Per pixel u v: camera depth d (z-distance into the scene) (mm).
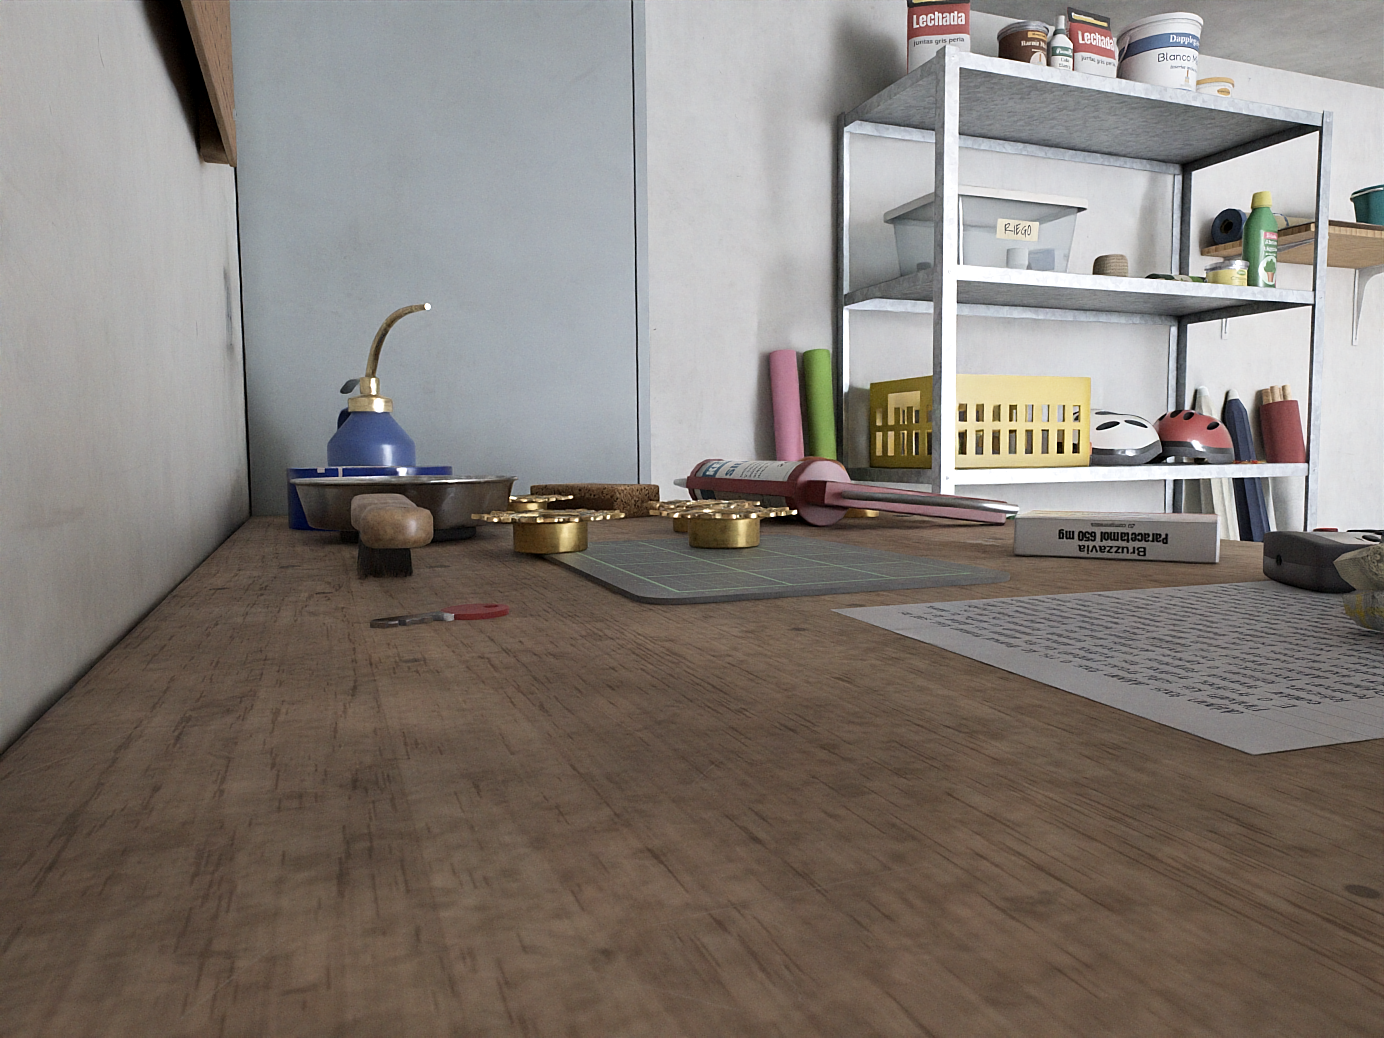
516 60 1069
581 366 1117
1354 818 151
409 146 1032
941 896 125
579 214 1106
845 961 109
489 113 1061
